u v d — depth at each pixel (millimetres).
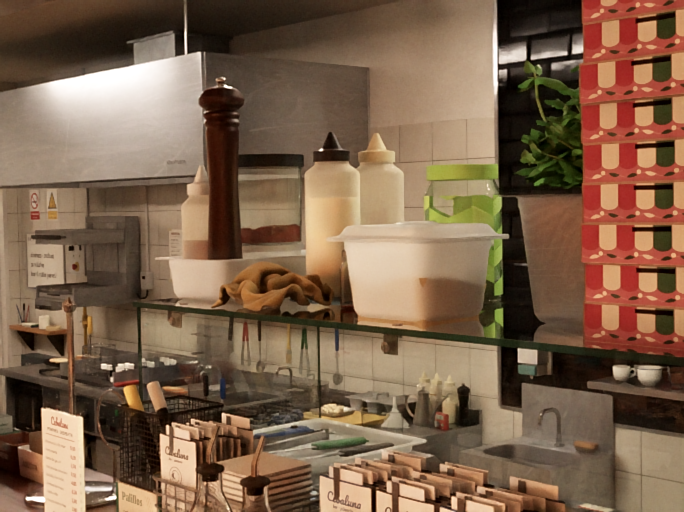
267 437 1763
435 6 4784
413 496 1055
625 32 1065
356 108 5056
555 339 1131
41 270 7635
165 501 1379
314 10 5138
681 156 1028
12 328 7705
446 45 4747
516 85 4473
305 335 5388
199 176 1704
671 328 1044
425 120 4859
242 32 5750
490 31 4561
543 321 1267
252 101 4656
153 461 1429
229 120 1634
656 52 1041
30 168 5641
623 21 1066
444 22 4749
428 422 4663
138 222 6648
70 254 7176
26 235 7782
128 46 6170
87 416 5829
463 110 4691
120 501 1490
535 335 1168
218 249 1641
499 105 4544
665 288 1046
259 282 1587
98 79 5091
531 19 4402
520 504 1006
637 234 1063
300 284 1551
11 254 7801
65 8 4964
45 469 1498
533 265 1262
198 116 4505
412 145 4926
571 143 1232
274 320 1428
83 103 5205
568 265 1225
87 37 5817
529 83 1295
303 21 5441
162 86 4694
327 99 4937
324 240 1640
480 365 4684
